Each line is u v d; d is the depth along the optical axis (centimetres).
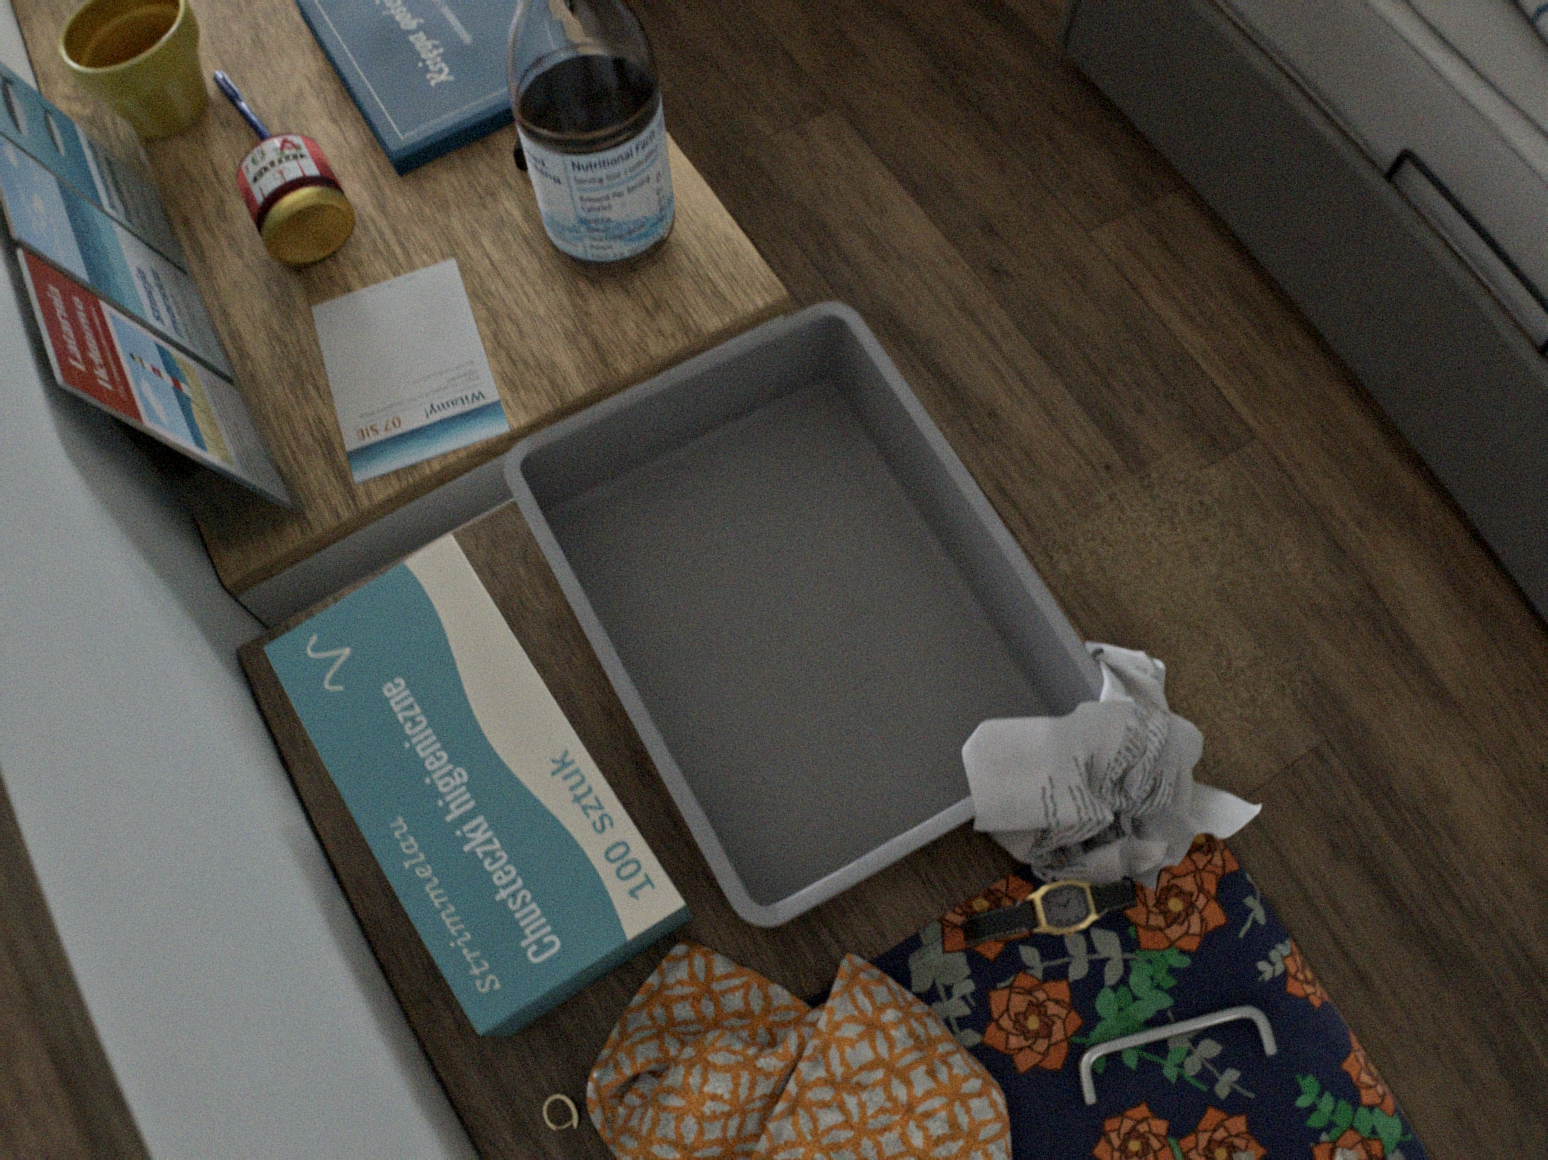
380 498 73.4
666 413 65.5
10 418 46.3
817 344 67.3
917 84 183.9
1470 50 124.2
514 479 61.2
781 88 183.0
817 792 63.0
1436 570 155.4
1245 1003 59.2
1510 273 131.0
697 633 66.0
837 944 60.5
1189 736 64.2
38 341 56.0
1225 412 163.4
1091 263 171.8
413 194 81.8
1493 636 152.1
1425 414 150.4
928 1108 53.7
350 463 74.1
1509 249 129.3
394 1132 47.2
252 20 88.6
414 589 59.5
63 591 43.3
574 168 67.2
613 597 66.7
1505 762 145.8
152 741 45.1
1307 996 59.2
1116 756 56.5
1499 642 151.8
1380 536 157.1
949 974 59.9
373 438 74.7
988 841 62.5
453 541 60.5
